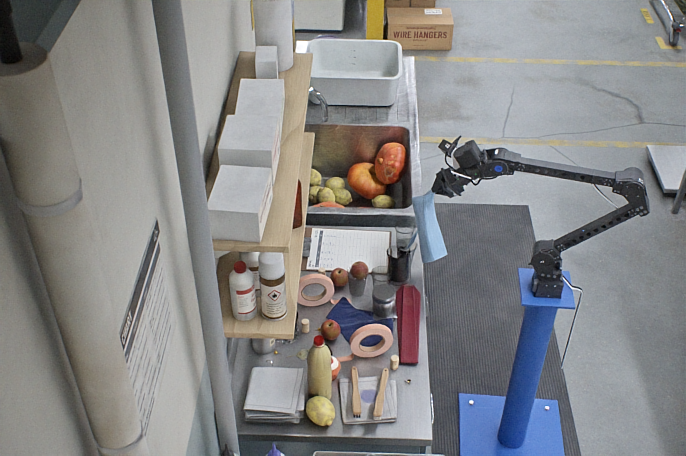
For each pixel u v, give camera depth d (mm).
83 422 1219
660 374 3714
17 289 971
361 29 6122
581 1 6511
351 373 2518
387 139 3627
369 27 5727
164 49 1437
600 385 3664
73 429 1177
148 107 1538
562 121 5235
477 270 4199
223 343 1953
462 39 6025
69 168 895
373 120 3621
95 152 1241
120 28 1350
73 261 957
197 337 2067
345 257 2943
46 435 1075
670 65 5777
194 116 1545
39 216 905
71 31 1126
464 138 5082
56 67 1075
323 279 2695
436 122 5211
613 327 3924
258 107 2244
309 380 2408
